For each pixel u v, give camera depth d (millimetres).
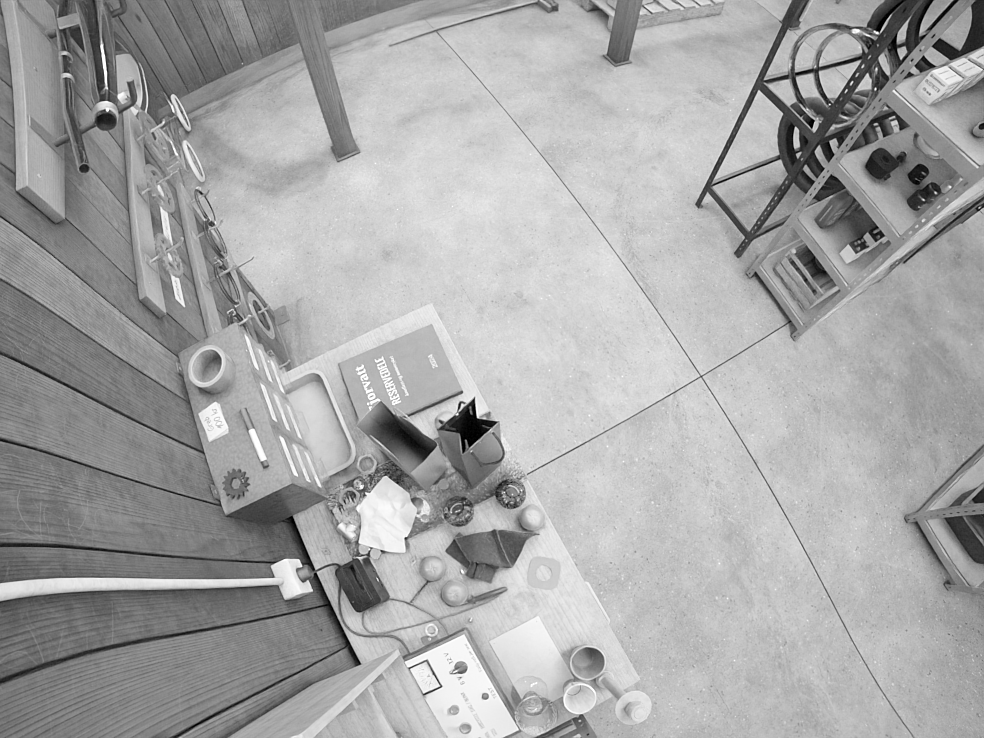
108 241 883
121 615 484
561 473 2243
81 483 531
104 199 921
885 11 1832
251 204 2791
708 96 3151
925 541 2068
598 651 1117
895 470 2211
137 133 1218
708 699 1858
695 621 1994
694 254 2659
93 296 752
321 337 2478
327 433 1384
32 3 852
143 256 1010
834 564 2055
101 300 779
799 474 2223
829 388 2381
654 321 2511
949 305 2579
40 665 361
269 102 3129
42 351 550
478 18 3452
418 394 1404
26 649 355
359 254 2650
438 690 1094
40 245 625
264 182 2851
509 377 2405
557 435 2305
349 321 2509
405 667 899
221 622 707
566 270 2614
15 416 458
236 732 555
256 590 902
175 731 461
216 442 997
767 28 3562
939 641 1890
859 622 1943
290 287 2582
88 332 695
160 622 551
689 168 2887
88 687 390
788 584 2034
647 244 2677
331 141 2859
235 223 2743
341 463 1355
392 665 900
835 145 3039
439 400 1400
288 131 3009
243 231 2720
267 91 3177
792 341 2476
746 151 2963
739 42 3443
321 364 1462
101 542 517
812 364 2430
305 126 3020
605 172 2859
